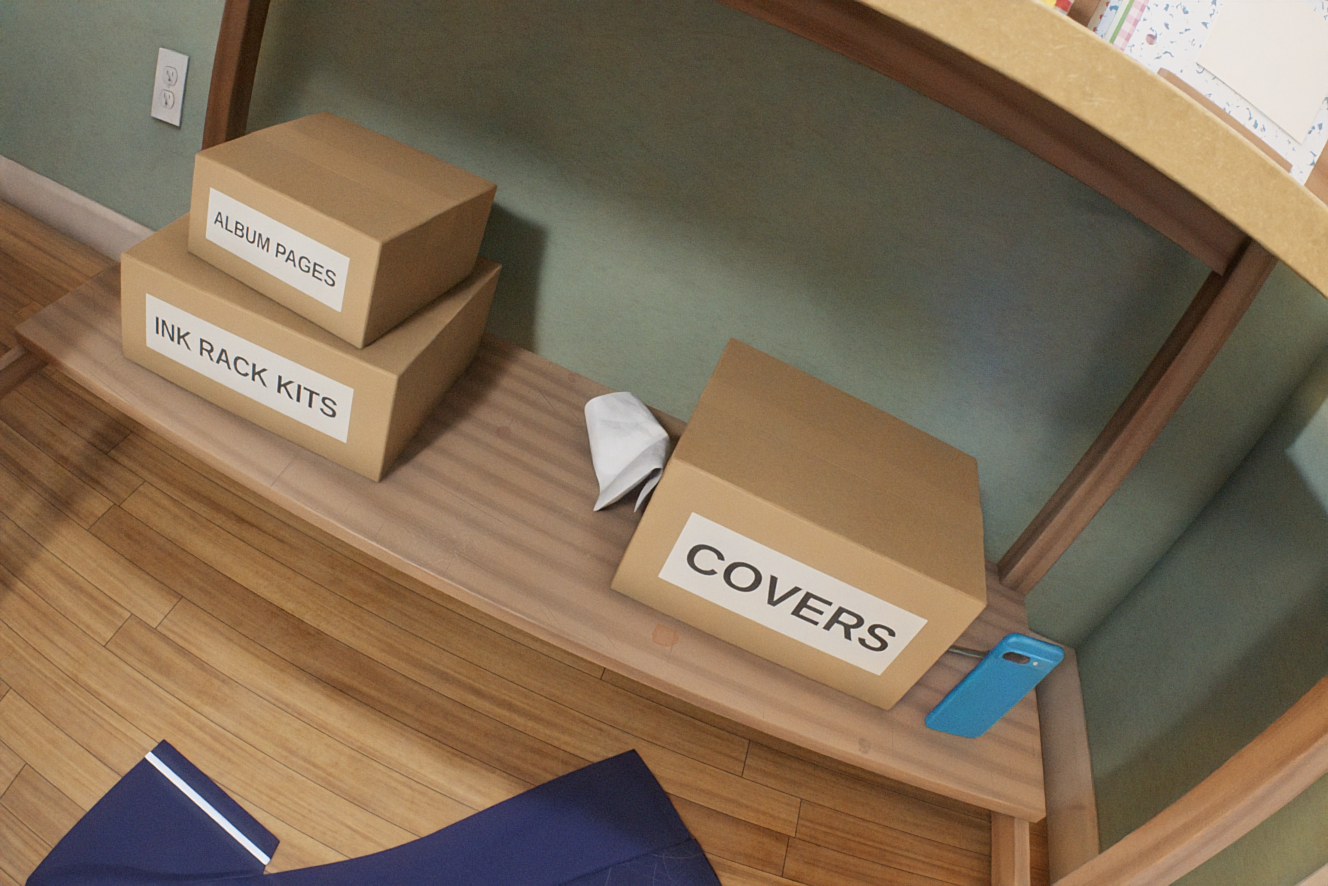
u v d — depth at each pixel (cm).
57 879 47.4
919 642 70.2
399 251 65.7
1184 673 87.3
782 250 93.7
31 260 105.7
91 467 84.1
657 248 96.9
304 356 67.7
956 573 68.2
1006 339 93.1
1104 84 21.2
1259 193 21.4
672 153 90.2
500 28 85.5
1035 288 88.9
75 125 103.1
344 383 68.6
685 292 99.2
